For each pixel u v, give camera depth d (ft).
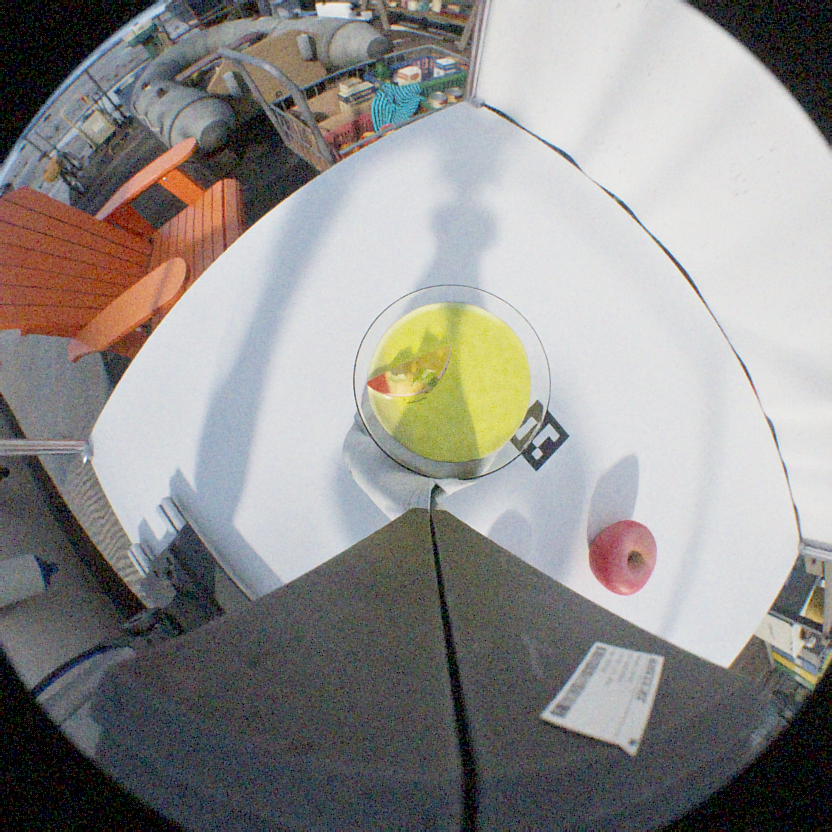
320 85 3.918
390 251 1.215
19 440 0.618
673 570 1.114
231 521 1.119
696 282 1.221
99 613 2.049
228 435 1.148
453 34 4.635
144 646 0.507
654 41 0.357
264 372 1.170
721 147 0.549
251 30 2.527
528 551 1.125
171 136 2.288
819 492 0.858
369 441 0.812
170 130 2.212
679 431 1.170
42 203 0.880
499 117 1.308
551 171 1.272
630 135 0.870
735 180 0.612
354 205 1.235
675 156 0.790
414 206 1.236
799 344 0.758
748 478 1.153
